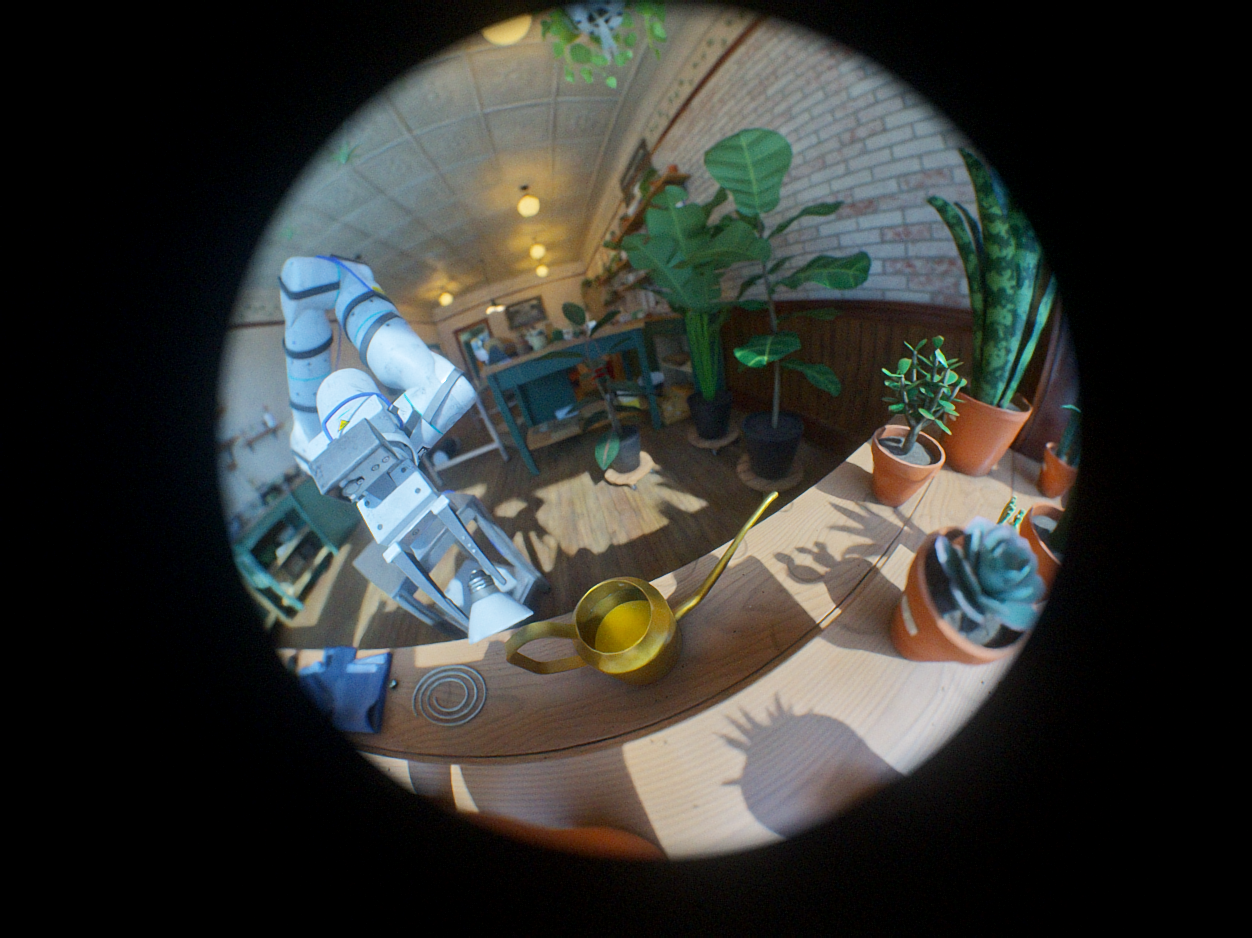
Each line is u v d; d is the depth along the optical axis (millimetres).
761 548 340
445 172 1147
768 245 636
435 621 393
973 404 228
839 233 721
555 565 1018
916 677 54
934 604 58
